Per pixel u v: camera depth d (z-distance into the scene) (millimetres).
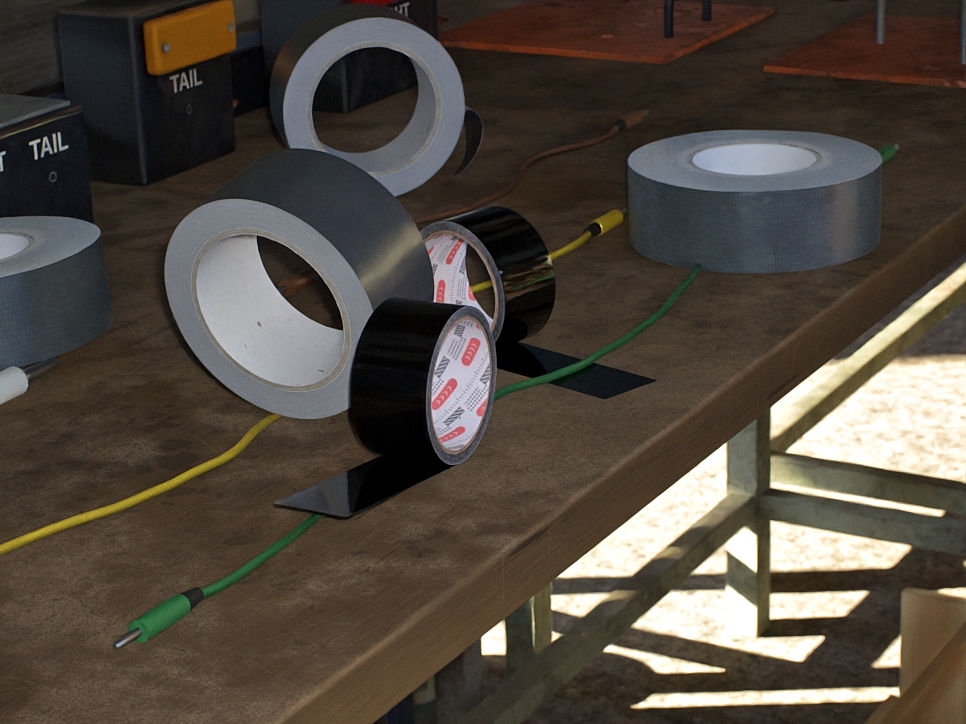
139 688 816
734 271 1250
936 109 1587
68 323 1133
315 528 944
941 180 1413
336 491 945
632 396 1076
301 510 963
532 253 1118
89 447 1040
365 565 908
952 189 1393
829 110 1596
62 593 894
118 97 1454
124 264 1309
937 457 3268
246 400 1091
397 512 957
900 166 1448
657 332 1162
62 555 928
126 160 1466
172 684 818
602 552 3004
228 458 1015
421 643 868
